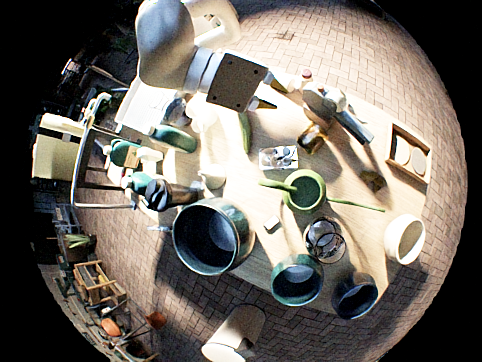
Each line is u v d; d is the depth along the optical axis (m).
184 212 0.463
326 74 1.342
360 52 1.204
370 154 0.479
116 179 0.857
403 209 0.417
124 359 1.034
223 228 0.608
